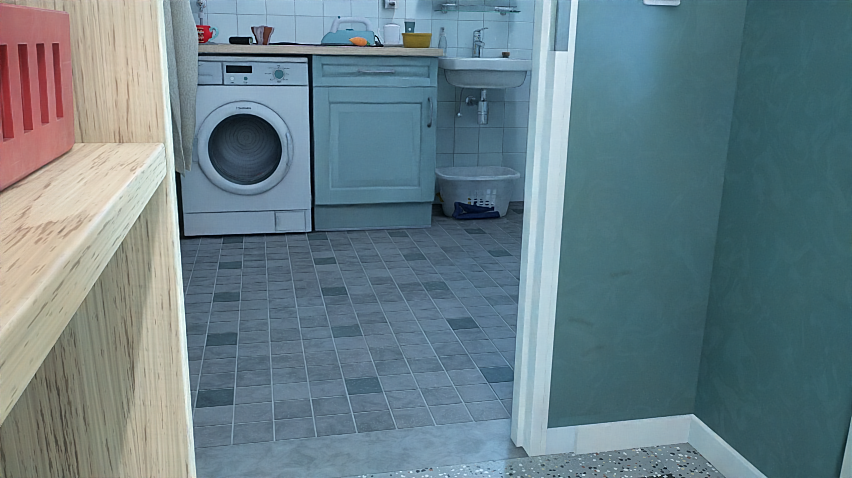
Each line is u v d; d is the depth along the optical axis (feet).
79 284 0.652
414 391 6.566
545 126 4.997
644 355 5.551
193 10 12.299
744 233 5.096
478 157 14.078
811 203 4.464
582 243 5.185
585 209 5.120
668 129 5.099
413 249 11.026
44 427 1.360
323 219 11.920
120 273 1.317
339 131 11.394
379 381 6.754
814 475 4.526
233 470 5.311
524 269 5.367
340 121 11.356
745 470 5.115
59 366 1.337
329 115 11.298
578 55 4.815
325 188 11.577
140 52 1.229
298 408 6.220
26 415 1.347
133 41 1.222
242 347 7.420
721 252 5.361
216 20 12.418
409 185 11.893
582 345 5.407
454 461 5.483
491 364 7.148
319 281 9.486
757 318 4.995
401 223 12.230
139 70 1.236
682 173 5.213
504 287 9.401
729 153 5.225
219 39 12.507
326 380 6.752
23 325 0.498
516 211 13.649
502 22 13.494
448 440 5.770
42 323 0.540
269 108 11.096
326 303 8.703
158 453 1.423
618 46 4.859
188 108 8.681
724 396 5.391
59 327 0.584
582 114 4.930
